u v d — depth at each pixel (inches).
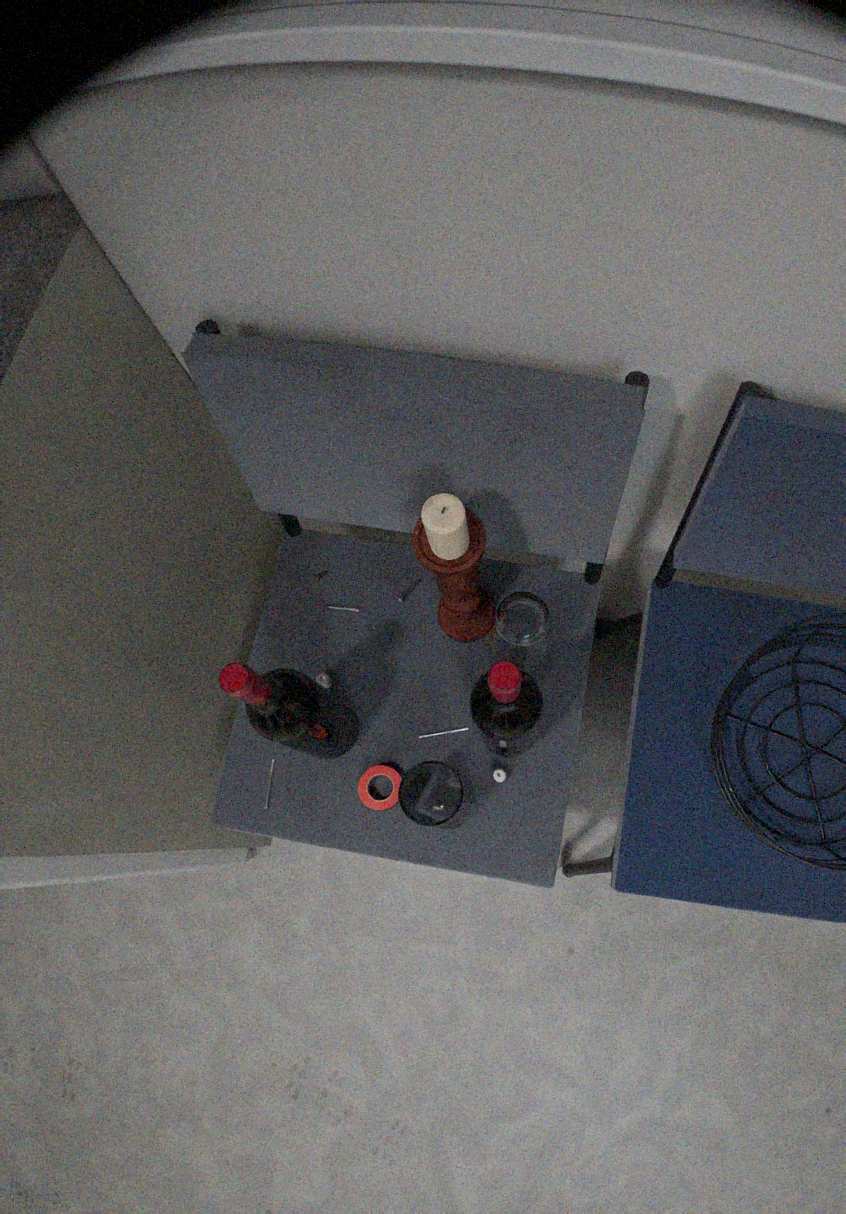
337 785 31.63
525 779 31.70
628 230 18.32
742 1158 44.53
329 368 21.70
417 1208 43.85
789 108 12.64
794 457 22.43
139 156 17.23
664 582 33.08
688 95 13.97
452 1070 45.89
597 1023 46.57
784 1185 44.07
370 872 48.71
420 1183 44.23
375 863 48.84
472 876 48.66
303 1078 45.70
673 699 32.50
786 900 30.55
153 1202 43.58
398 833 31.18
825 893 30.61
